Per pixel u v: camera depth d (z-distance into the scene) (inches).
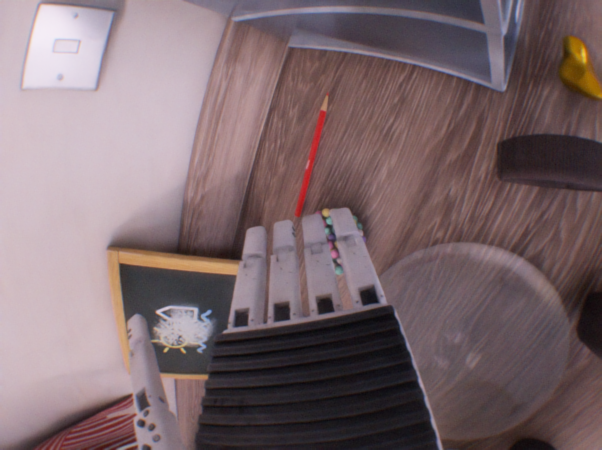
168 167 11.77
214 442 2.41
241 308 4.86
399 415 2.35
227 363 3.43
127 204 11.04
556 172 3.49
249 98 12.10
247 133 13.21
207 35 9.38
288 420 2.57
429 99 7.89
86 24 5.43
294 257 5.84
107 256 10.92
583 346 4.68
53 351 10.35
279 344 3.56
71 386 12.10
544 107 5.22
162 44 8.30
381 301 4.28
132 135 9.63
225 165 13.31
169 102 10.08
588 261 4.76
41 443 9.66
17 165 6.19
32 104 5.67
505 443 6.29
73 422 13.07
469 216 7.61
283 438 2.38
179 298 13.70
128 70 7.97
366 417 2.44
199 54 9.71
